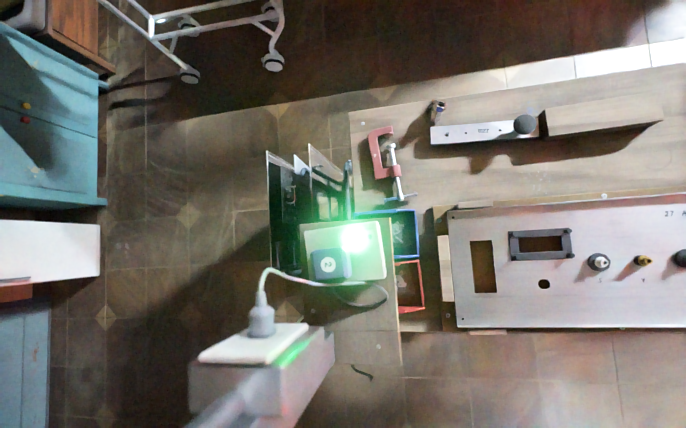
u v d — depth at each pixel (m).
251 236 1.704
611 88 0.656
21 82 1.508
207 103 1.831
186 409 1.710
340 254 0.448
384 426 1.479
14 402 1.769
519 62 1.472
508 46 1.489
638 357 1.284
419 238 0.717
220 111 1.808
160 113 1.899
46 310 1.948
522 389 1.366
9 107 1.456
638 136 0.638
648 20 1.369
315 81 1.692
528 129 0.640
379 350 0.514
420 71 1.572
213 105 1.821
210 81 1.838
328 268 0.450
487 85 1.496
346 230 0.491
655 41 1.358
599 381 1.307
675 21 1.347
